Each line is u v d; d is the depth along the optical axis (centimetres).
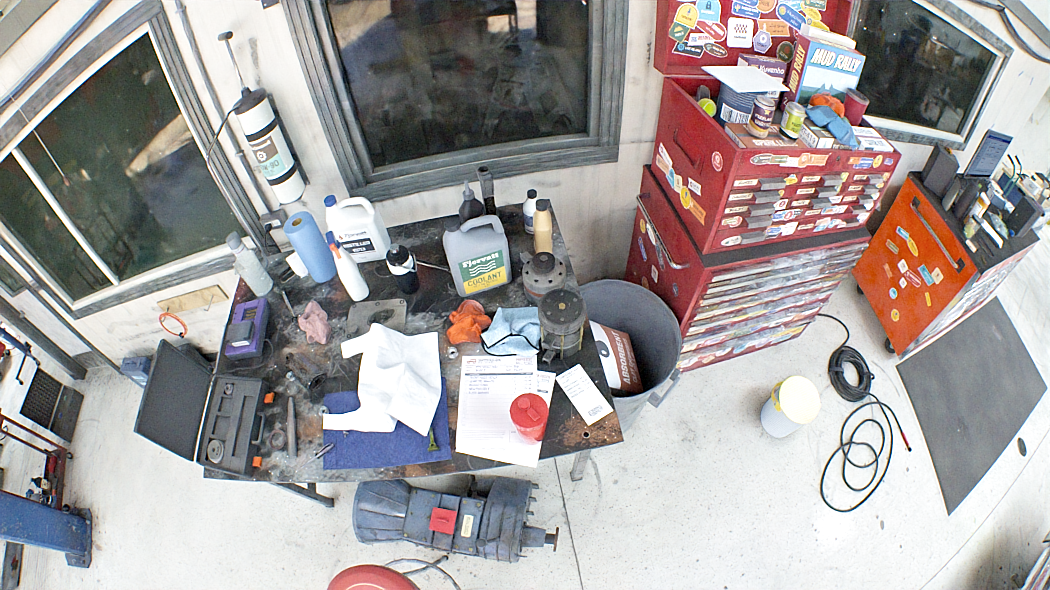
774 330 171.0
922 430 154.6
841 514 141.5
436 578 149.2
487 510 143.6
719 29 113.0
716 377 201.7
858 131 102.2
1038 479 93.2
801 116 88.7
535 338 120.8
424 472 99.8
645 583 142.1
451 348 120.9
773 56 121.1
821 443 168.9
